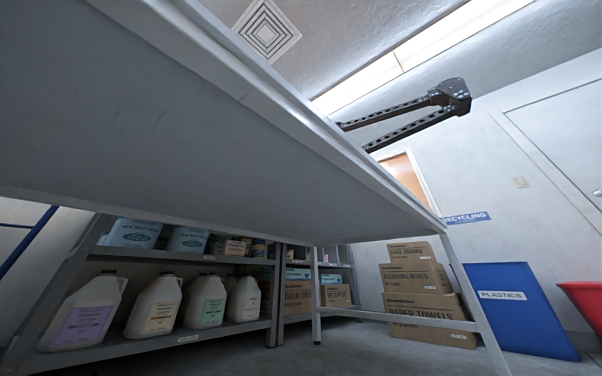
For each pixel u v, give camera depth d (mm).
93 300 690
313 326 1134
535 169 1442
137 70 242
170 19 173
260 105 255
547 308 972
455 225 1592
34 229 801
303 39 1476
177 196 615
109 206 682
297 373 753
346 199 631
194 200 646
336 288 1663
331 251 1856
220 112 302
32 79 253
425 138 2099
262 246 1290
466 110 587
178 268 1280
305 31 1428
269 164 439
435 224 804
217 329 888
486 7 1259
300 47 1527
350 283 1907
